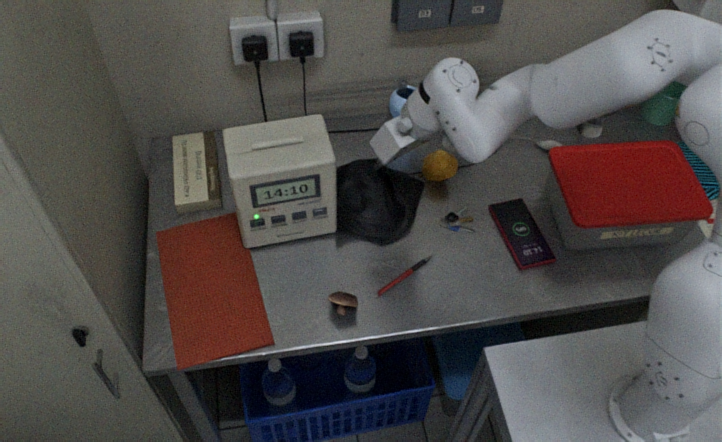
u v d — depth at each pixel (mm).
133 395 1265
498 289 1150
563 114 756
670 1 1321
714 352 650
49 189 826
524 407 974
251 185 1048
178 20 1158
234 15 1172
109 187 1129
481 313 1119
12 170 737
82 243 937
